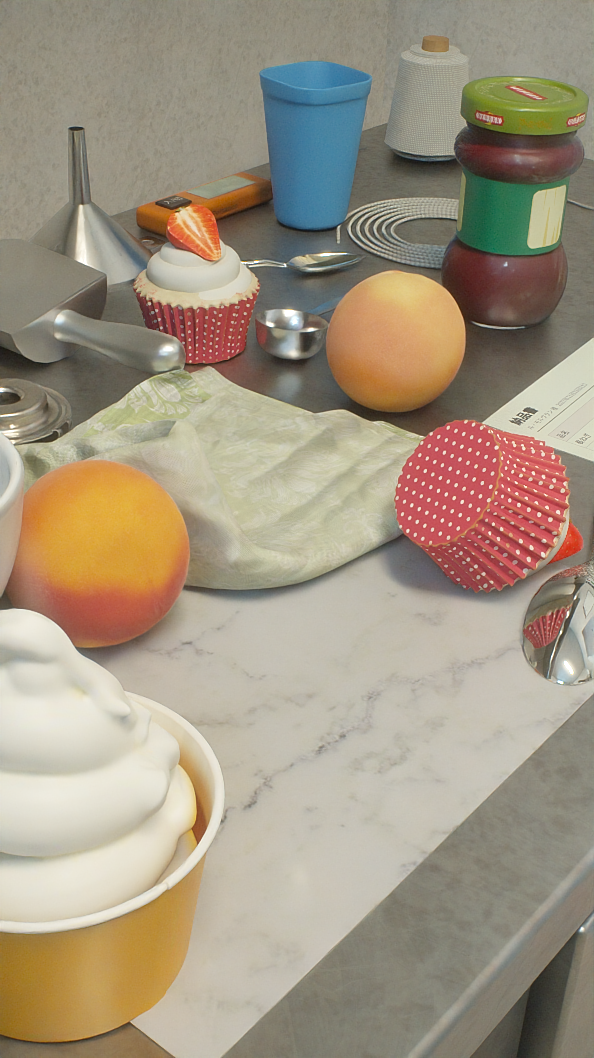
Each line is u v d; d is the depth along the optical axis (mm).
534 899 424
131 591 489
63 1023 367
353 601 555
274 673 514
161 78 987
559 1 1064
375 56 1178
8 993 358
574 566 565
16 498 449
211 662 518
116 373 727
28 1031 370
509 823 452
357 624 542
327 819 450
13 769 342
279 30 1068
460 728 491
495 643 534
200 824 396
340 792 461
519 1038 496
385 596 559
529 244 760
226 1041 376
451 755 478
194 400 688
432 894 425
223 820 448
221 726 487
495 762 476
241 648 526
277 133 885
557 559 568
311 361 747
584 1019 514
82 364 735
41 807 338
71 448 551
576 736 490
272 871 430
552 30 1078
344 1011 387
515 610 554
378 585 565
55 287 768
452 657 526
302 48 1098
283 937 407
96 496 483
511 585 544
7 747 335
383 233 915
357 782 465
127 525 482
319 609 550
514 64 1112
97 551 478
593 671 516
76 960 349
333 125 870
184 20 983
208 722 489
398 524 585
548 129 721
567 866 437
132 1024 380
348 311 673
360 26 1146
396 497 558
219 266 718
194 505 523
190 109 1023
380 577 570
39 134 918
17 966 348
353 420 678
